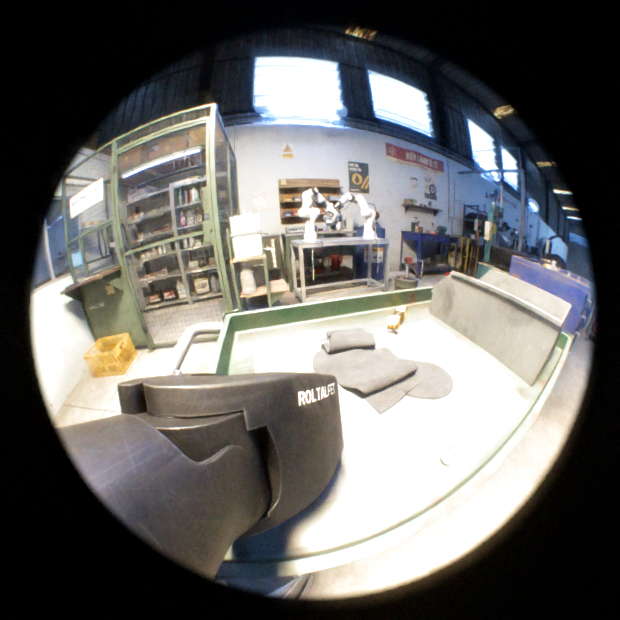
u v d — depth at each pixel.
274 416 0.079
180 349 0.273
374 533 0.088
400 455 0.155
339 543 0.084
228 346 0.327
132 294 1.355
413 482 0.126
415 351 0.309
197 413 0.060
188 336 0.312
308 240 2.148
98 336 1.358
